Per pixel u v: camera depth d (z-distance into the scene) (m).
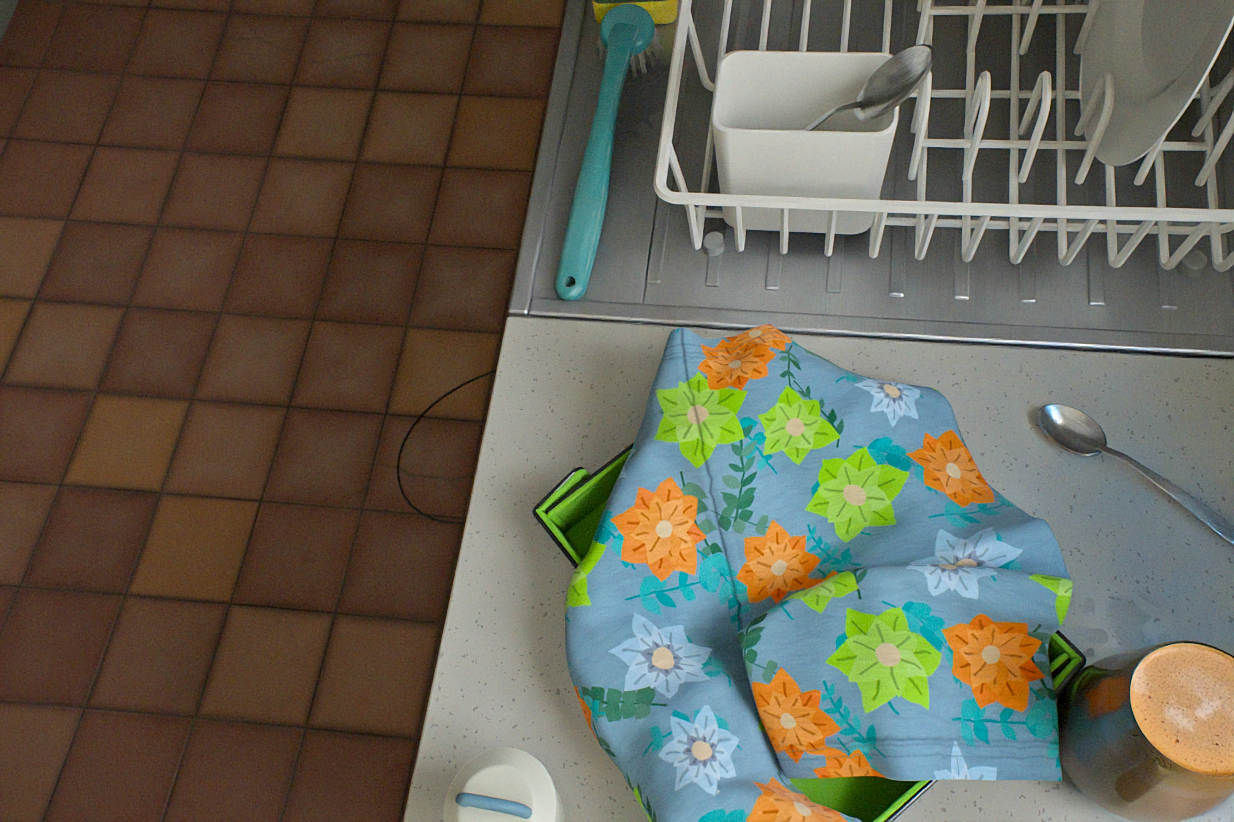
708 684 0.605
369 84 2.075
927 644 0.588
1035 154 0.803
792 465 0.651
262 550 1.701
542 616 0.690
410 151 2.000
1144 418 0.705
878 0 0.878
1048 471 0.697
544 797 0.578
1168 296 0.743
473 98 2.037
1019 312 0.752
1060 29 0.824
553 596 0.694
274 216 1.968
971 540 0.620
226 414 1.808
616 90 0.823
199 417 1.811
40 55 2.176
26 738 1.618
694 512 0.649
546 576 0.700
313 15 2.159
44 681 1.650
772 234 0.796
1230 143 0.787
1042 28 0.849
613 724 0.604
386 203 1.957
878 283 0.772
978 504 0.655
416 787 0.655
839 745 0.577
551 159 0.839
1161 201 0.755
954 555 0.616
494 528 0.718
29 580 1.720
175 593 1.686
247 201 1.987
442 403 1.777
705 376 0.648
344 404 1.794
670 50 0.880
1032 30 0.803
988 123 0.819
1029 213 0.672
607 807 0.639
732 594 0.644
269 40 2.143
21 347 1.901
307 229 1.949
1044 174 0.795
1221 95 0.736
